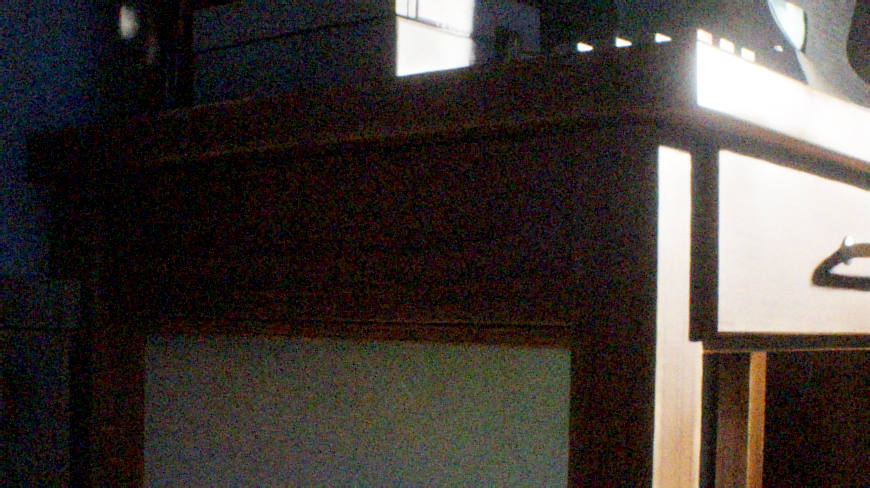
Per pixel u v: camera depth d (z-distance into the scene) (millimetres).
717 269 584
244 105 701
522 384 1280
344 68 705
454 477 1198
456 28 722
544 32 875
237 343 995
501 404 1253
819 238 676
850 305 712
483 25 741
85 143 799
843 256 702
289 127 677
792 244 649
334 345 1077
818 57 1353
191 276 772
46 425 694
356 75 699
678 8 914
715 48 538
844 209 705
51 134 825
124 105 910
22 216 844
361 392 1102
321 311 700
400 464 1140
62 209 847
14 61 837
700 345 587
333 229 696
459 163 642
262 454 1014
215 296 757
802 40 953
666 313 563
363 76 696
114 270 823
